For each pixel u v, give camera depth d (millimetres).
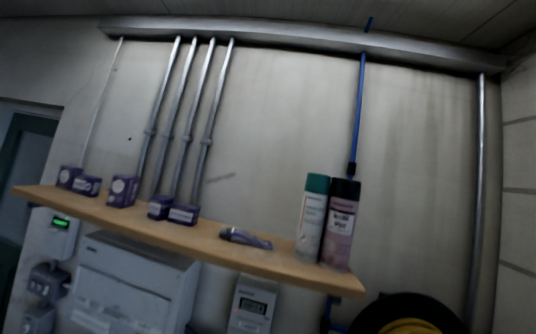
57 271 502
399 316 350
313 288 250
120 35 611
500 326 359
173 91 560
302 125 500
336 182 320
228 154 510
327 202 328
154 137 544
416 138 461
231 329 386
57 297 475
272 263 280
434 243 420
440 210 429
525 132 385
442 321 339
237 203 488
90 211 315
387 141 469
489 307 383
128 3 583
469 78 468
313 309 428
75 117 593
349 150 476
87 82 610
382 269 425
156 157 533
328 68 516
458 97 464
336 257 287
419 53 443
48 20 693
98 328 379
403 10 438
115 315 366
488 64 418
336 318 419
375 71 500
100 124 575
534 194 352
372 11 464
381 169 460
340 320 417
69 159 570
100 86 600
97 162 555
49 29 683
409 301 353
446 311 341
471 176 432
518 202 378
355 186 301
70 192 387
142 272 388
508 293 360
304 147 490
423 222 430
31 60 668
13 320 508
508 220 391
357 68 507
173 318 366
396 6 433
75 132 583
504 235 393
